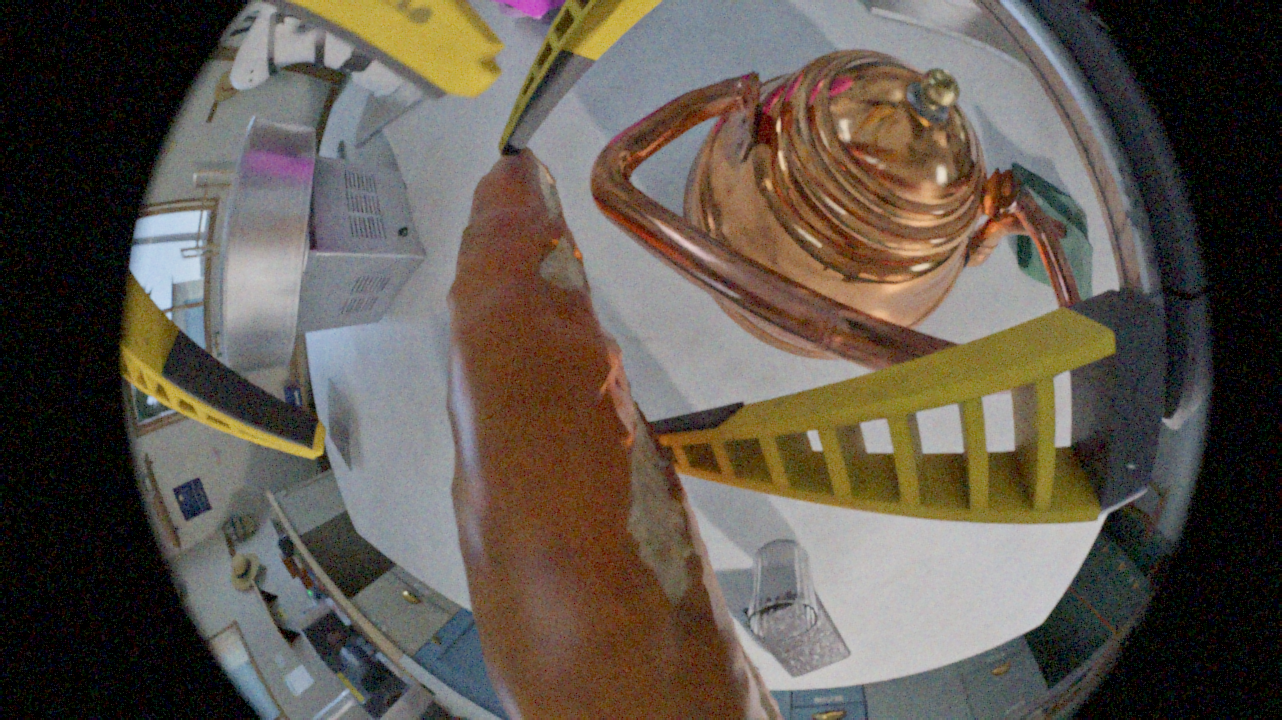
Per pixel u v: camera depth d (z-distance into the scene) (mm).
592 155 308
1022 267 206
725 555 344
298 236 166
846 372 286
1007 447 245
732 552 341
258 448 1248
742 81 114
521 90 73
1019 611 241
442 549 489
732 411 64
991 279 232
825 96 105
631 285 320
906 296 163
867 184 109
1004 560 252
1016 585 245
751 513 328
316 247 208
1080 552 192
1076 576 390
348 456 505
